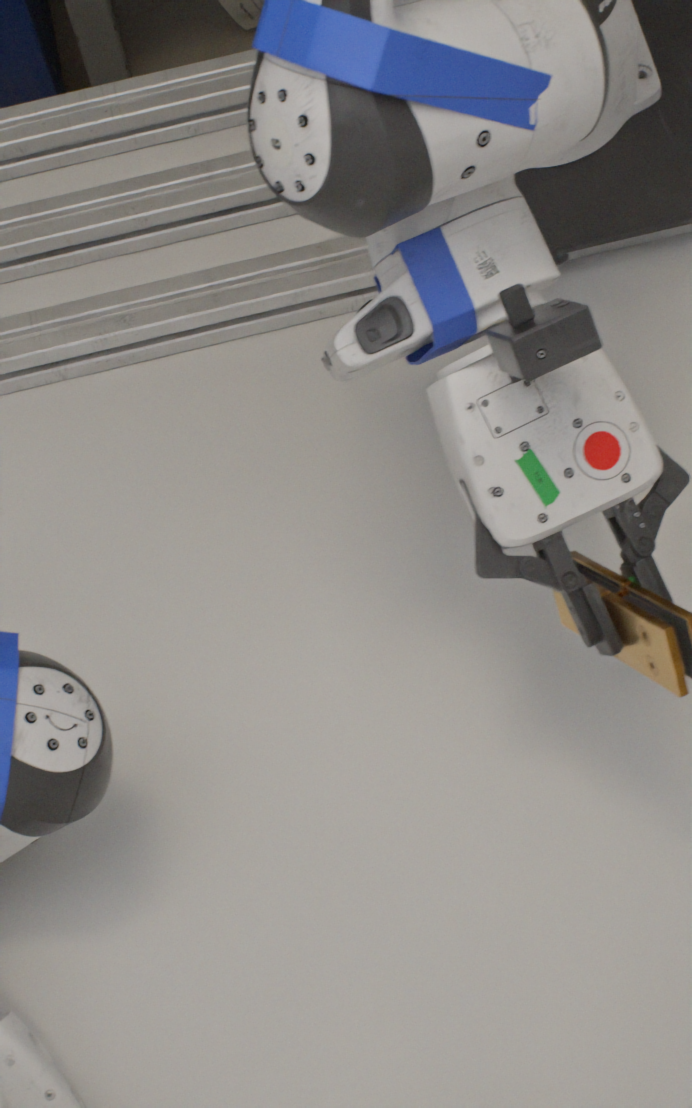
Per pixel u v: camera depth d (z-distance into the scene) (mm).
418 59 734
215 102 1330
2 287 1301
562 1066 977
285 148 762
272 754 1090
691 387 1196
